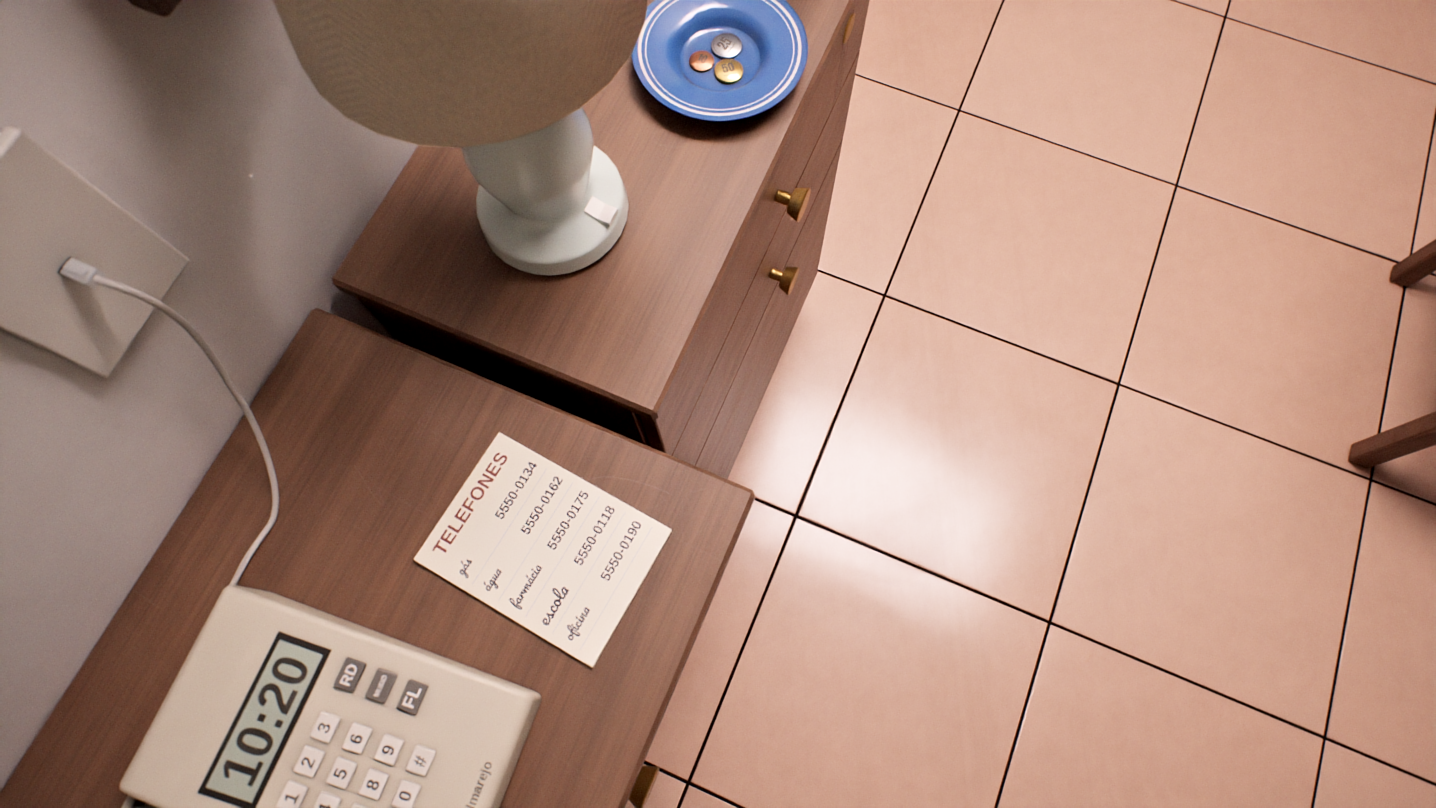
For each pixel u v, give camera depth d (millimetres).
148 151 436
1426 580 1312
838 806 1203
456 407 577
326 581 539
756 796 1207
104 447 480
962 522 1338
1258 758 1227
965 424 1392
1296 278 1483
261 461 564
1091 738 1234
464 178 626
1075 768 1221
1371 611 1296
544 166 505
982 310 1459
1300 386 1417
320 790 457
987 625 1287
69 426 453
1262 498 1353
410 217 615
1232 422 1395
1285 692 1257
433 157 631
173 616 531
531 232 576
